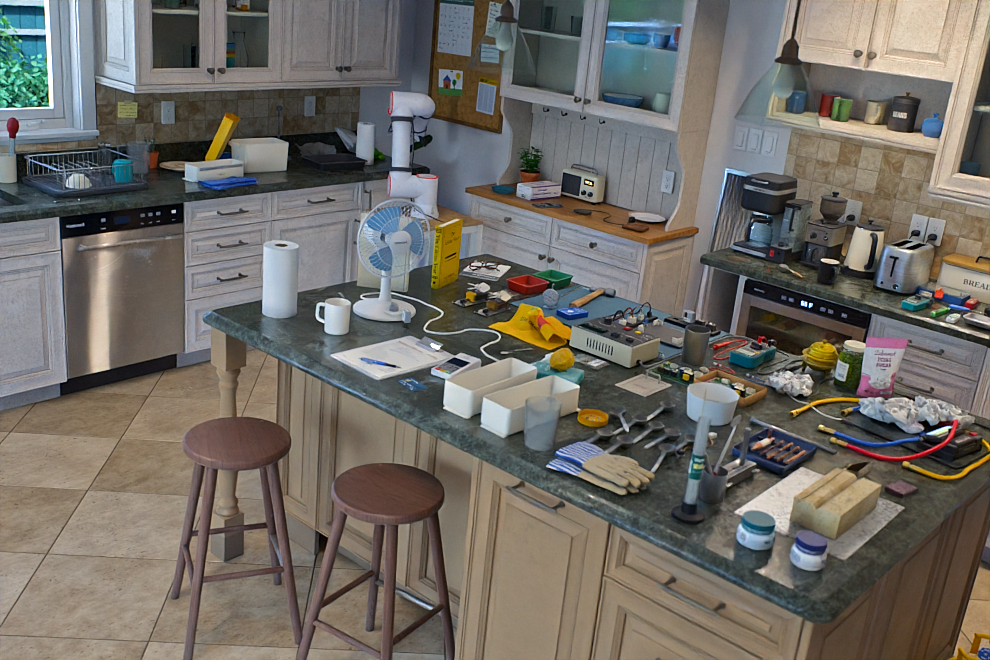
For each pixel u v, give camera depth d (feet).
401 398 9.443
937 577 9.410
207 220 16.500
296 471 12.254
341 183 18.199
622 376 10.471
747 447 8.525
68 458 13.974
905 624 9.026
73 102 16.603
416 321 11.443
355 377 9.801
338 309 10.696
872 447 9.403
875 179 15.621
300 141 19.889
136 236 15.625
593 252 17.562
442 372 9.952
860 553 7.598
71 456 14.033
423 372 10.076
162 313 16.361
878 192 15.629
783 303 14.777
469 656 9.473
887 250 14.277
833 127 14.914
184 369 17.155
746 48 16.608
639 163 18.302
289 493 12.488
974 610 12.552
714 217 17.578
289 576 10.526
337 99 20.306
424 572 11.072
